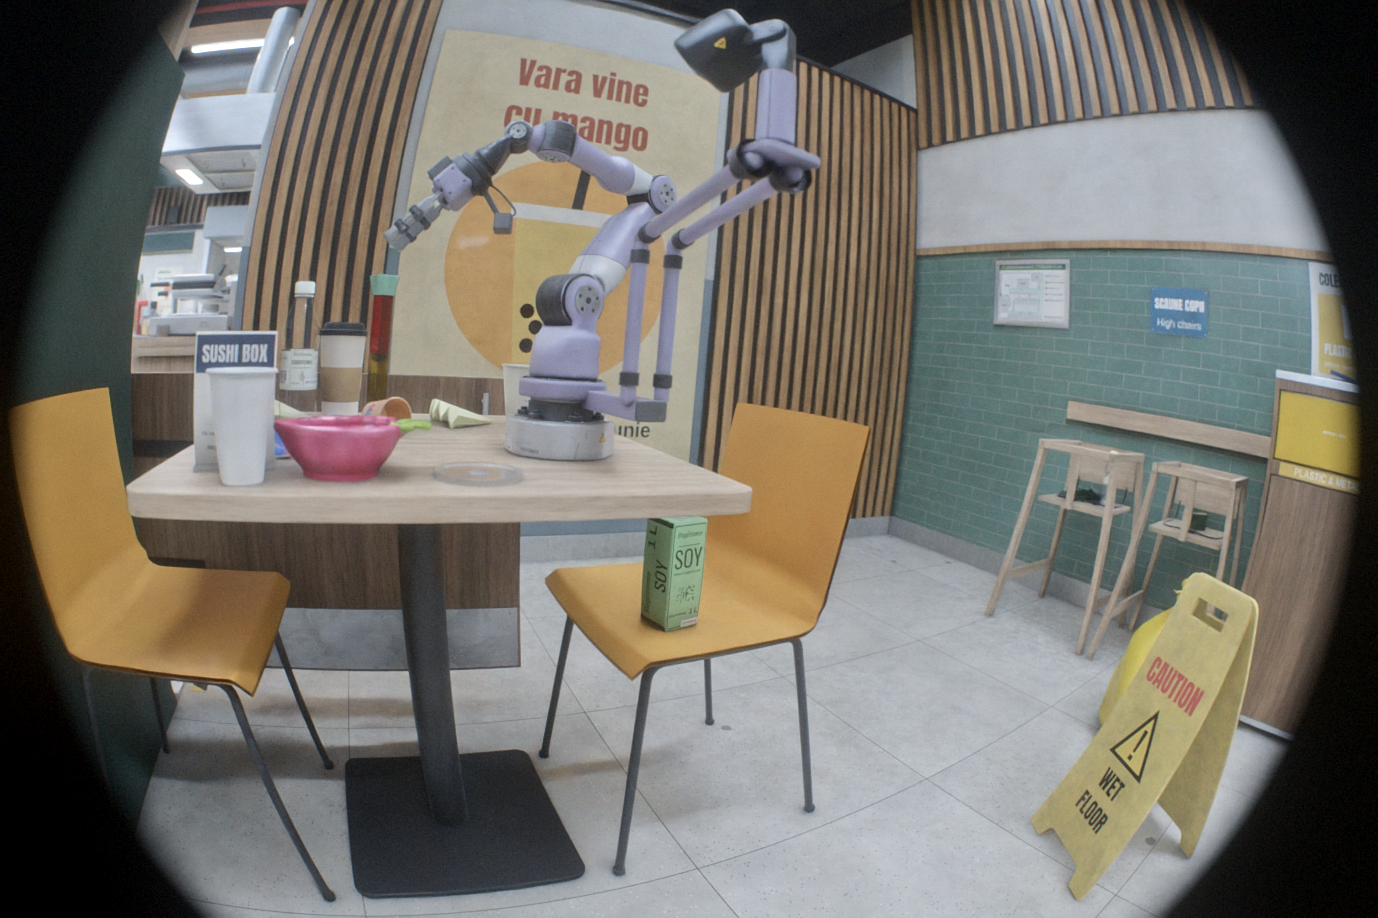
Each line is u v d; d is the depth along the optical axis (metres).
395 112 1.949
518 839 0.921
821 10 3.768
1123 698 0.890
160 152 0.806
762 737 1.387
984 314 2.836
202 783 0.784
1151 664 0.852
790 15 4.120
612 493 0.626
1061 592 2.391
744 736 1.389
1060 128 2.258
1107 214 2.116
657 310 2.603
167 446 0.993
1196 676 0.714
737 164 0.462
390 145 1.974
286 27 1.831
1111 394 2.189
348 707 1.249
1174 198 1.772
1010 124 2.498
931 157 3.067
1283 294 1.345
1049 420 2.502
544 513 0.590
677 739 1.359
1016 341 2.664
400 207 2.055
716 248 2.686
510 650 1.425
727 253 2.693
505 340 2.336
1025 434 2.629
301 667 1.198
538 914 0.751
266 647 0.717
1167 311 1.892
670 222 0.606
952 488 3.044
